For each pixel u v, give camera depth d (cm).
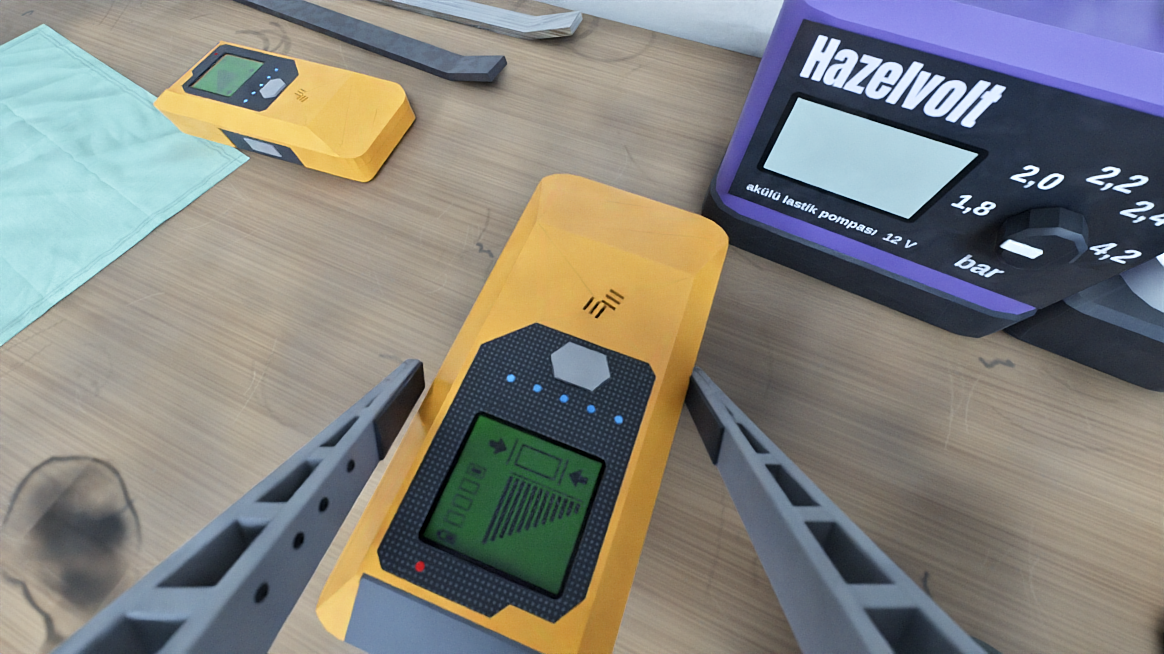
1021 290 18.7
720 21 32.3
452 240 25.6
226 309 23.8
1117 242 15.3
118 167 28.2
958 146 15.2
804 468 20.0
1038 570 18.2
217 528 6.5
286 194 27.2
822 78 15.4
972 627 17.3
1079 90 12.5
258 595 6.0
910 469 19.9
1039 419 20.8
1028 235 15.4
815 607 6.4
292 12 34.5
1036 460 20.0
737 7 31.0
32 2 36.4
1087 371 21.8
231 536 6.7
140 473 20.1
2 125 29.9
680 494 19.6
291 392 21.7
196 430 21.0
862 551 6.8
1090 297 19.2
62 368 22.4
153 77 32.1
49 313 23.8
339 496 8.2
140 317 23.6
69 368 22.4
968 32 12.8
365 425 9.3
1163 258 18.4
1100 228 15.2
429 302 23.9
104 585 18.2
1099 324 19.4
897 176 17.0
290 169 28.1
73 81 31.9
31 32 34.5
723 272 24.5
